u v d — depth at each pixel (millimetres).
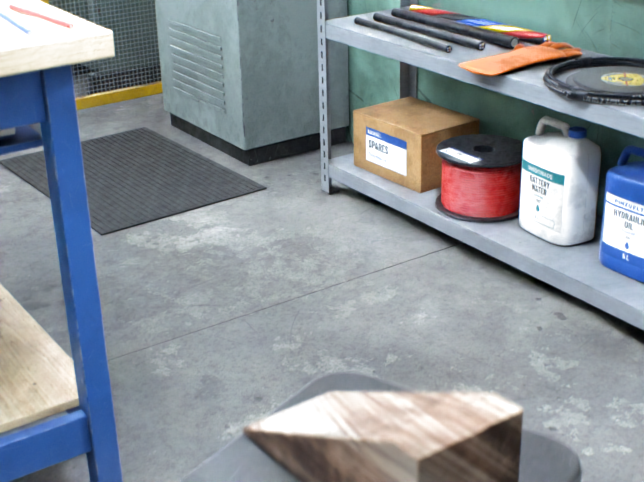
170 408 2151
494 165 2665
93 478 1784
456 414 755
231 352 2353
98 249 2880
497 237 2646
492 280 2650
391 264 2749
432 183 2946
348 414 853
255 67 3332
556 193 2541
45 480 1939
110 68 4184
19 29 1489
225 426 2088
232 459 897
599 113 2230
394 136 2957
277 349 2361
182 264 2780
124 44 4185
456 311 2504
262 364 2303
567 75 2438
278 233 2950
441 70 2624
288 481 867
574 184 2514
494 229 2692
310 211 3091
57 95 1500
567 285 2444
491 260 2757
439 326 2439
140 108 4083
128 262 2799
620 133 2640
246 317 2502
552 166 2528
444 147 2794
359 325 2453
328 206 3123
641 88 2273
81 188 1569
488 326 2434
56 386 1774
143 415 2130
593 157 2512
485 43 2735
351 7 3451
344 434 786
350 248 2847
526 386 2195
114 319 2508
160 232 2976
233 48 3303
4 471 1664
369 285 2641
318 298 2583
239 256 2817
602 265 2484
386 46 2786
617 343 2347
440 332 2413
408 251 2820
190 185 3288
